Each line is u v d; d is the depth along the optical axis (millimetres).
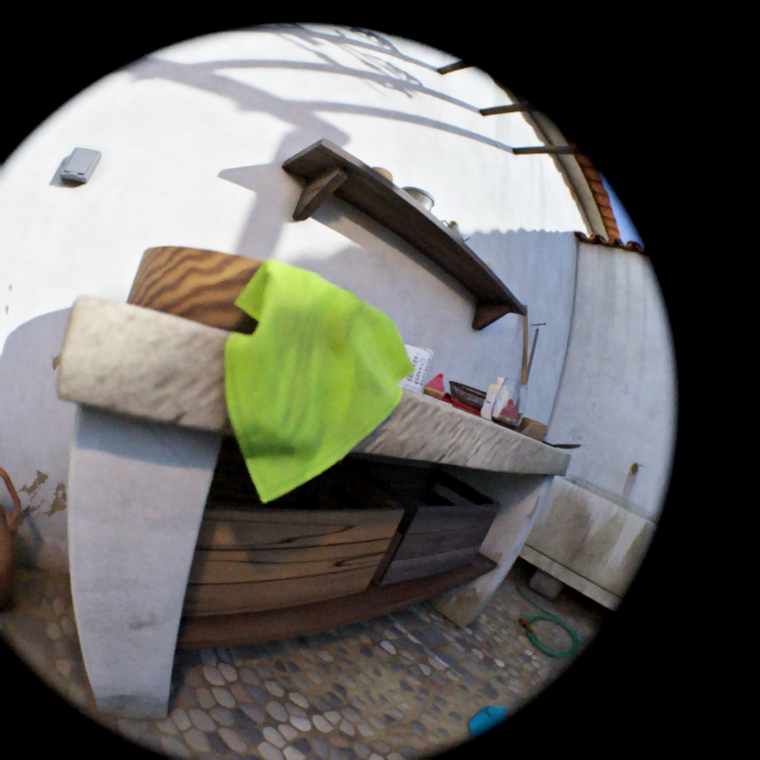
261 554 541
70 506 291
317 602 663
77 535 299
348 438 374
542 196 1508
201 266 342
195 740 413
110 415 293
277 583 582
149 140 600
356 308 355
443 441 481
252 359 276
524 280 1512
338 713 603
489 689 682
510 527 1045
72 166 497
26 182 472
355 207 922
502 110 959
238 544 511
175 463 337
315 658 824
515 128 1252
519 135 1283
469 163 1114
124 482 315
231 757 389
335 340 348
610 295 1715
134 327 248
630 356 1561
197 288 344
